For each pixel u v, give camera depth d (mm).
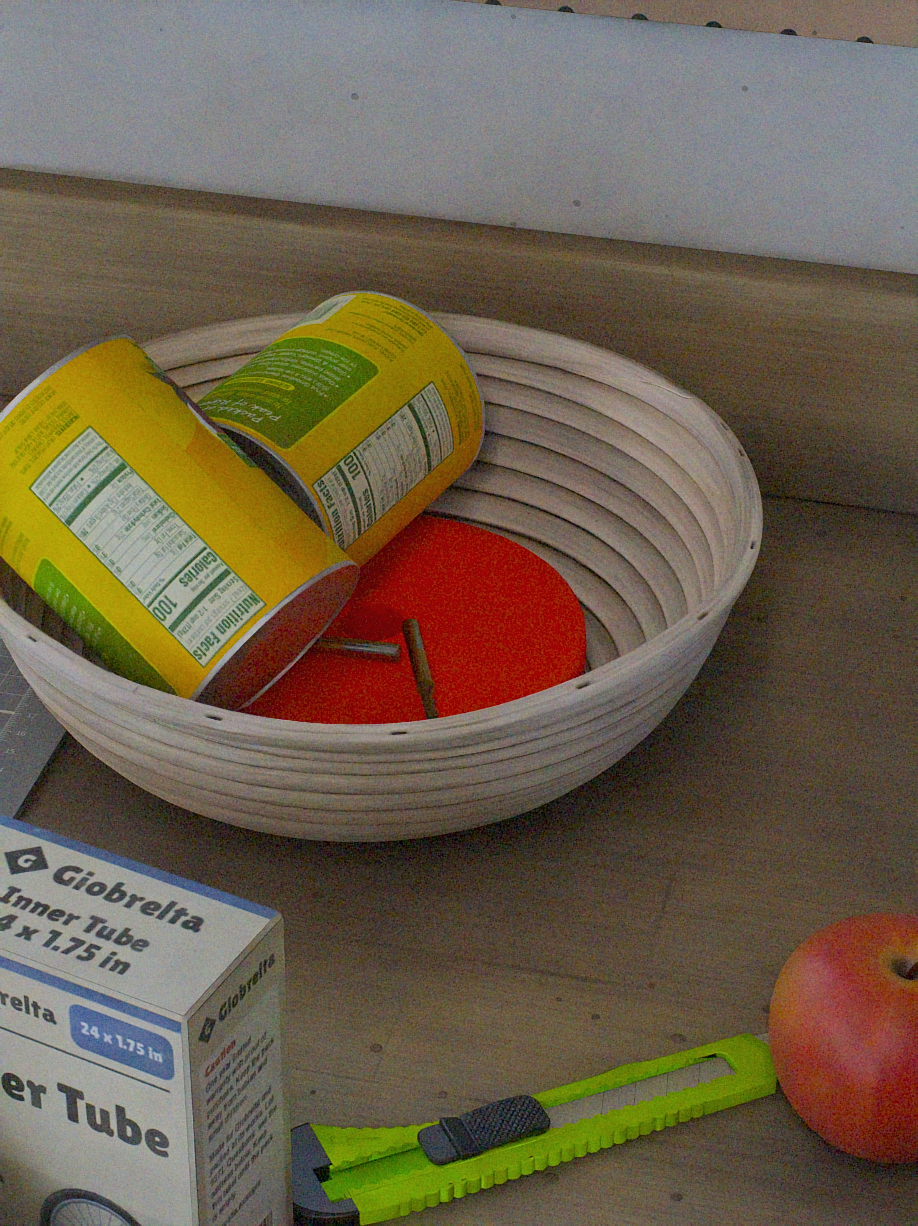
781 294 1075
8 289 1151
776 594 1068
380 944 908
